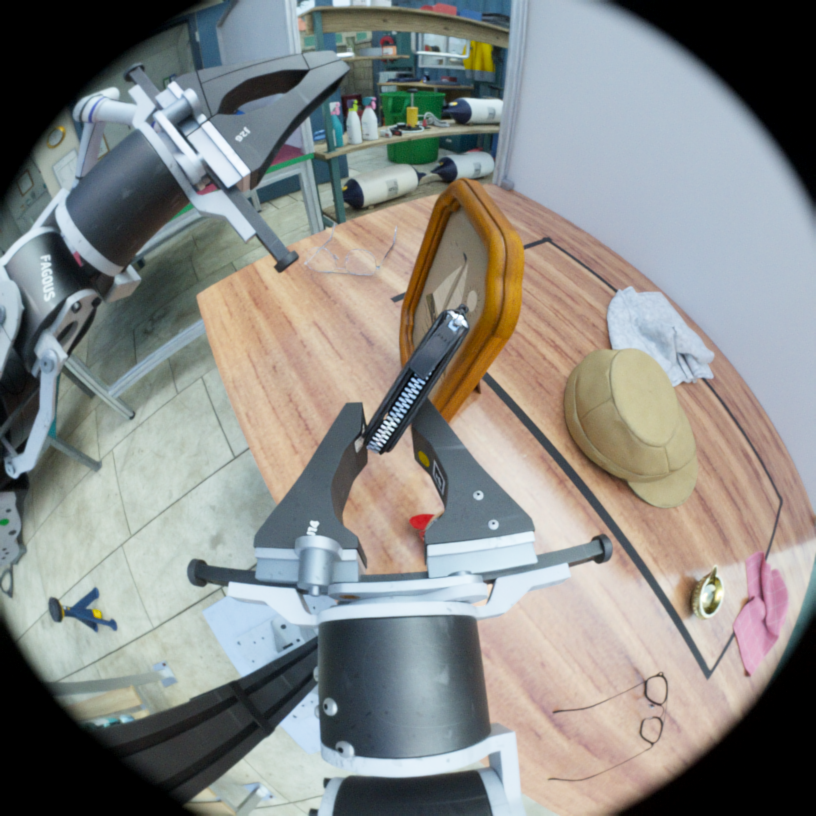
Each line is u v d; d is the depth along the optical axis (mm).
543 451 370
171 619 785
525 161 641
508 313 192
